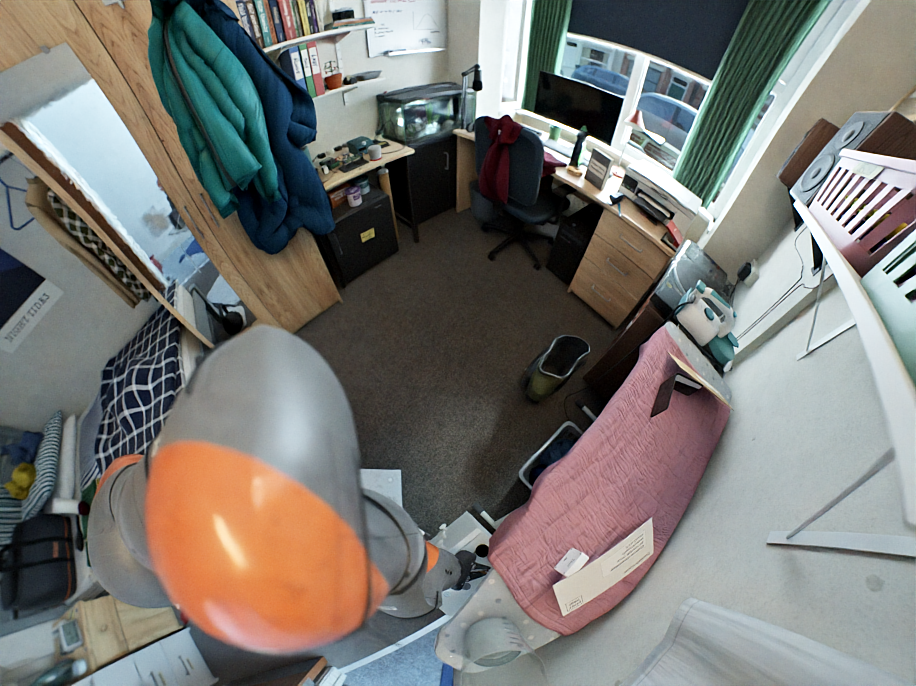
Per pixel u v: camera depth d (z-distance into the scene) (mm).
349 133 1372
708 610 135
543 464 1215
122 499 95
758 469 281
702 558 260
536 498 448
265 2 350
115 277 510
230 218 819
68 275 446
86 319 619
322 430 129
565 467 468
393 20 813
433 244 1976
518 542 403
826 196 140
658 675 110
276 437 102
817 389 212
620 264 1293
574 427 1165
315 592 72
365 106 1276
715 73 506
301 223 1021
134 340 898
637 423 507
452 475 1266
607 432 494
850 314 171
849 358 155
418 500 1205
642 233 1063
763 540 167
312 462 110
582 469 467
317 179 938
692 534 339
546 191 1536
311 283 1414
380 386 1474
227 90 369
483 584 373
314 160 1288
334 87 924
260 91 472
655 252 1072
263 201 829
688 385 489
